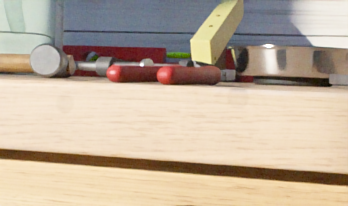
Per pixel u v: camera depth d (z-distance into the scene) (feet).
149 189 1.479
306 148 1.200
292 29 3.197
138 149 1.289
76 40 3.510
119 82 1.385
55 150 1.340
